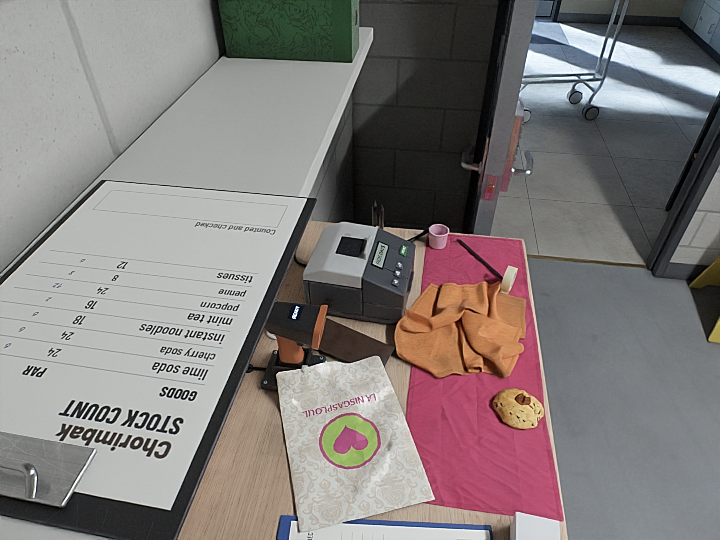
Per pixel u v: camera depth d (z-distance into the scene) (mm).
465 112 2104
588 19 5655
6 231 422
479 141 2174
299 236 440
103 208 474
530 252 2650
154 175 527
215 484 813
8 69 407
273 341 1038
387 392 936
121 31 549
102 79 526
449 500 788
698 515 1632
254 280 396
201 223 454
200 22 728
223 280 397
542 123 3783
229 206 474
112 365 335
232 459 845
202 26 735
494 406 907
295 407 912
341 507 777
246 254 420
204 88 702
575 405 1951
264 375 958
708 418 1899
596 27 5562
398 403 919
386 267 1035
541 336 2216
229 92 690
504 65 1077
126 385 323
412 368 981
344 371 954
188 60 704
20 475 274
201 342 349
